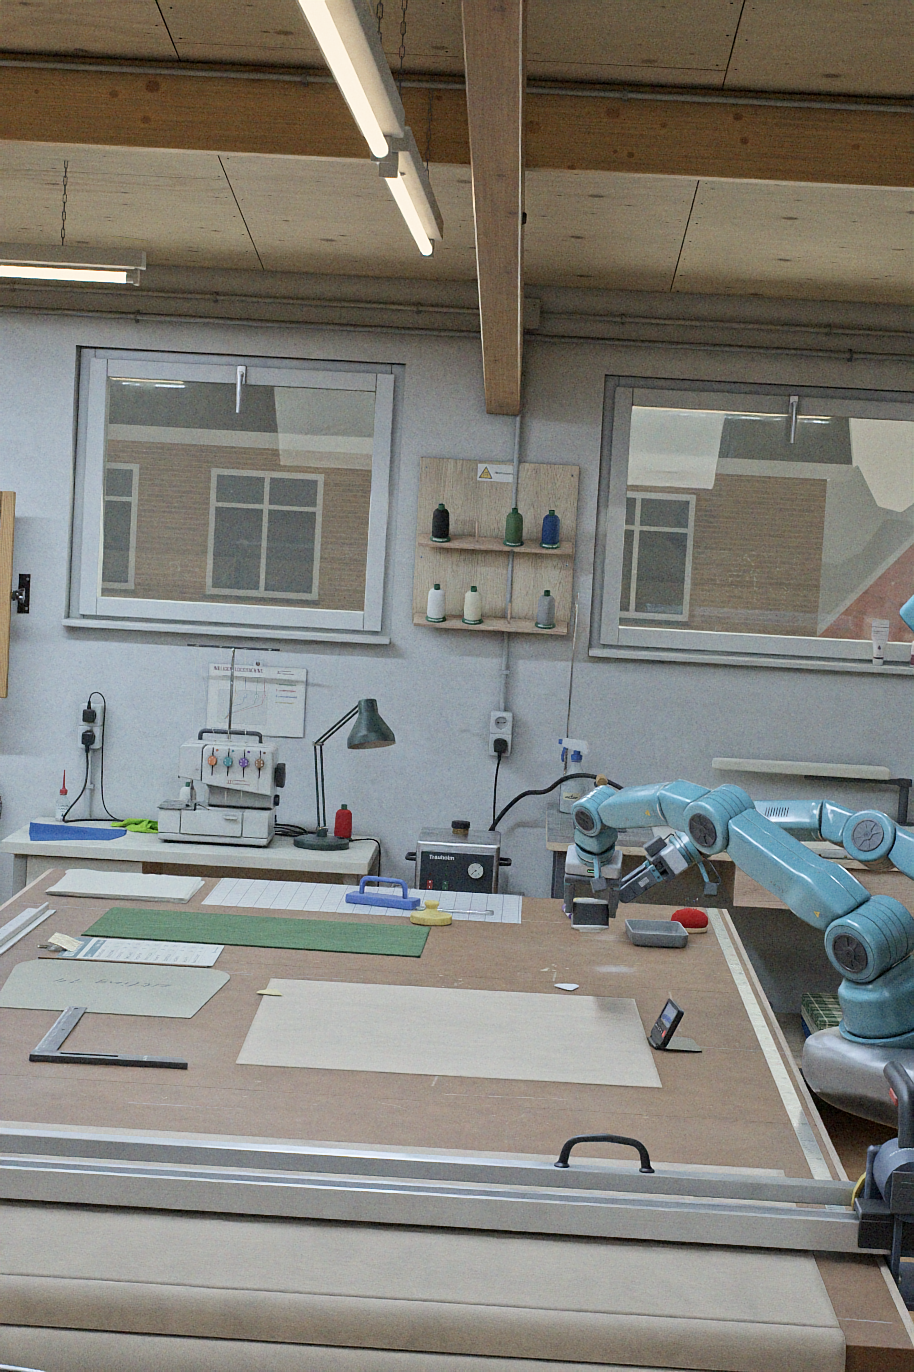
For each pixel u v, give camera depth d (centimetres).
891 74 546.1
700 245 696.8
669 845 443.4
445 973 484.0
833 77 550.4
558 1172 323.7
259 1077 391.5
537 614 753.4
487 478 757.1
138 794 769.5
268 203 680.2
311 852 727.2
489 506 757.8
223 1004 444.2
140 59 566.5
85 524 768.9
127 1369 262.5
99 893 547.0
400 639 763.2
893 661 766.5
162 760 768.4
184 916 528.5
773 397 759.3
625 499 763.1
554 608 752.4
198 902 548.7
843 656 764.7
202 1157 325.0
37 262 652.3
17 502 763.7
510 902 571.6
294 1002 448.7
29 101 567.2
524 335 751.1
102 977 460.7
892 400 760.4
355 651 764.0
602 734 763.5
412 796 766.8
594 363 755.0
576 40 536.9
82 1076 385.8
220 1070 394.7
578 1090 394.7
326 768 767.0
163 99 566.2
